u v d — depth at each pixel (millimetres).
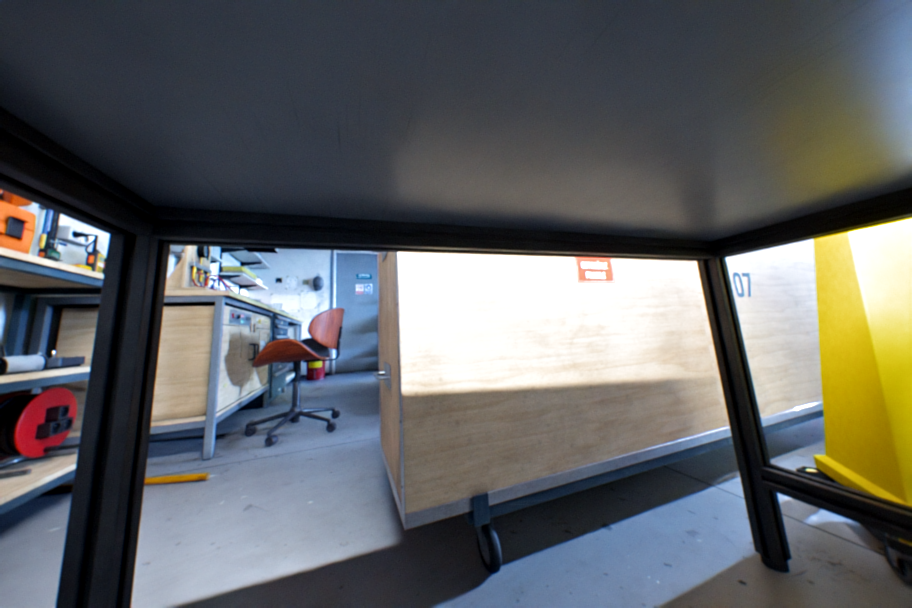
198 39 192
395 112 265
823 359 859
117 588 347
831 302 822
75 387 1402
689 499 940
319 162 334
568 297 904
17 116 246
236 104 246
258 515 986
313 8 178
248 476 1279
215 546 847
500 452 743
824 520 812
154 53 200
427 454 682
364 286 5107
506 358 795
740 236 720
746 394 717
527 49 212
